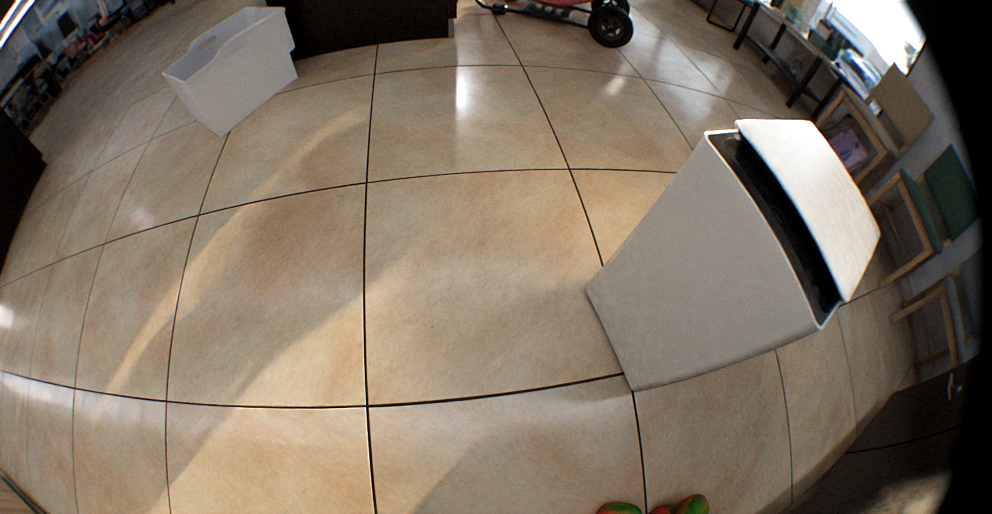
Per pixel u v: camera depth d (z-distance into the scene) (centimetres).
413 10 98.5
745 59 133.5
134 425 56.7
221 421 58.7
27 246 85.8
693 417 56.5
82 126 127.2
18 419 50.1
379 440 58.1
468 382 62.1
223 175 85.8
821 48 69.8
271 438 57.8
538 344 64.5
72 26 221.0
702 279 34.8
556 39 113.0
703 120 94.9
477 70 100.9
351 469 55.8
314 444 57.6
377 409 60.4
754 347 27.7
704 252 33.3
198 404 60.0
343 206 78.5
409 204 78.0
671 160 84.6
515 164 82.5
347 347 65.1
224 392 61.2
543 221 75.5
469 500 53.4
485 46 108.5
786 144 26.0
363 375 62.9
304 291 70.0
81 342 65.0
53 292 72.8
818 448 46.9
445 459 56.6
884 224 73.2
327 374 63.0
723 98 104.4
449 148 85.1
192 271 73.0
